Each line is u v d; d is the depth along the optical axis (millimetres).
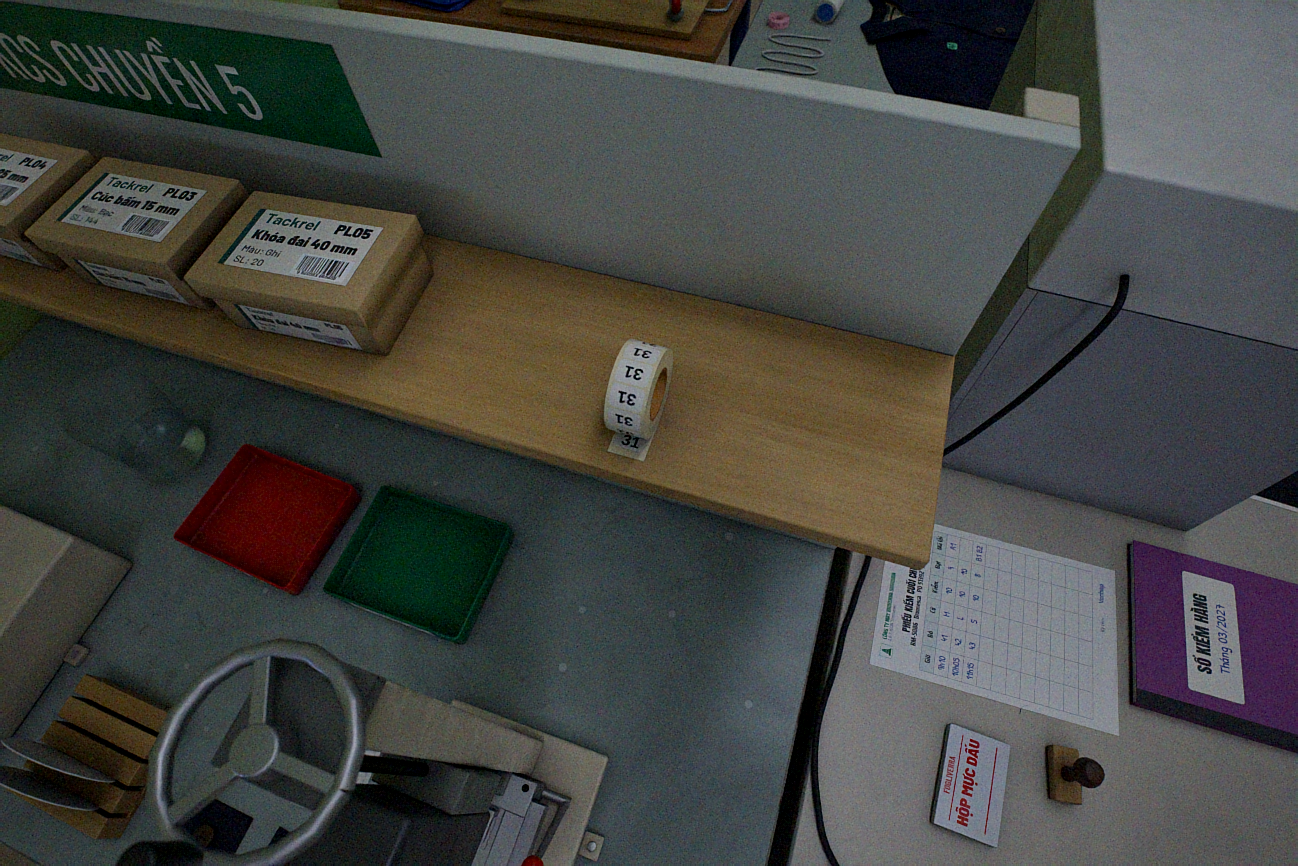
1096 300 599
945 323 459
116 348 1075
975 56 1425
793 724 756
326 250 473
